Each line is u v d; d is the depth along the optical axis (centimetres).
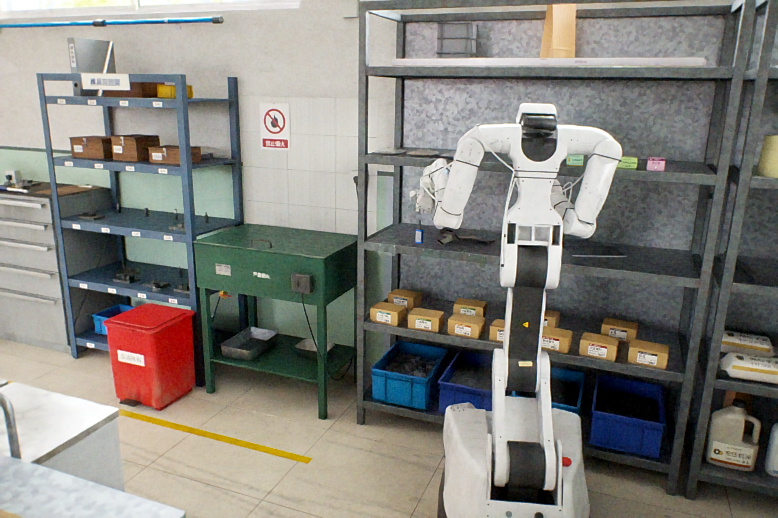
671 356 262.8
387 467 276.3
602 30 270.9
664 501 256.5
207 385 339.2
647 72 225.3
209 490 258.3
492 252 269.6
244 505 249.4
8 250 380.0
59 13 392.8
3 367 367.5
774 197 262.0
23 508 115.5
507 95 292.6
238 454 284.1
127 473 268.7
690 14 255.5
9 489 120.9
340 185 338.2
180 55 356.3
